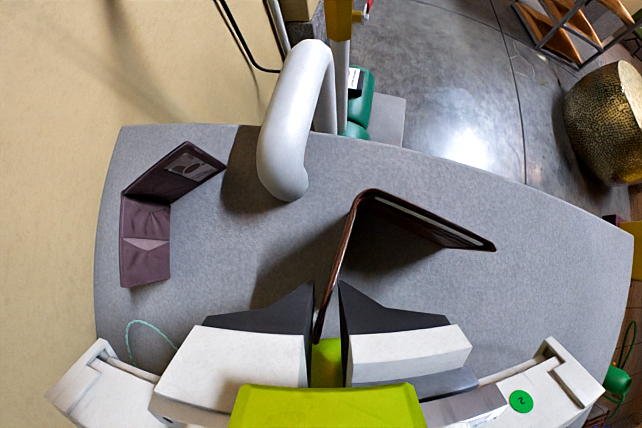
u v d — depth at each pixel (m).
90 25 0.094
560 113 0.714
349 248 0.167
